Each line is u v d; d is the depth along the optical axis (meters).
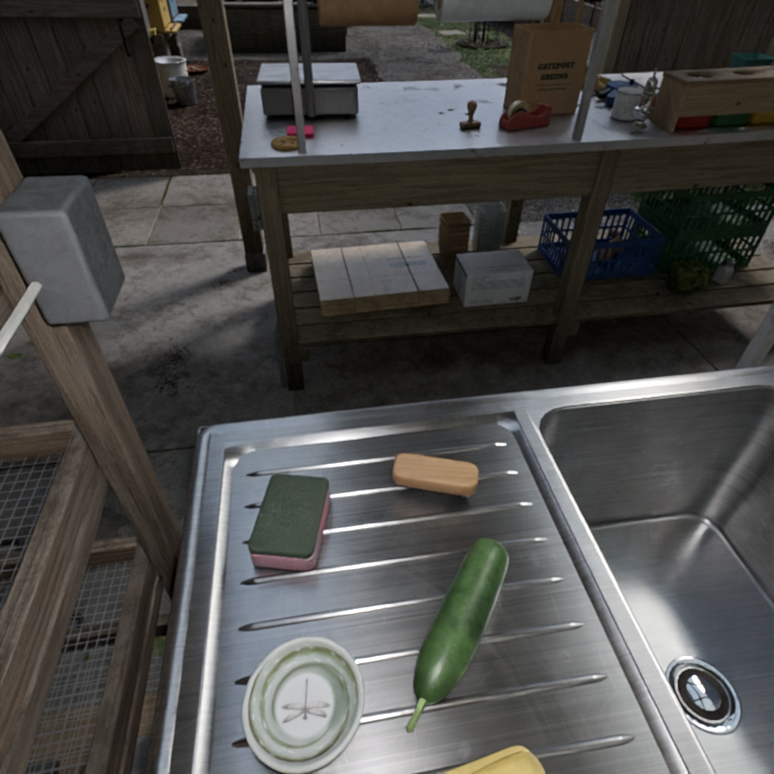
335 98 1.689
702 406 0.756
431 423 0.689
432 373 2.144
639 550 0.871
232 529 0.574
